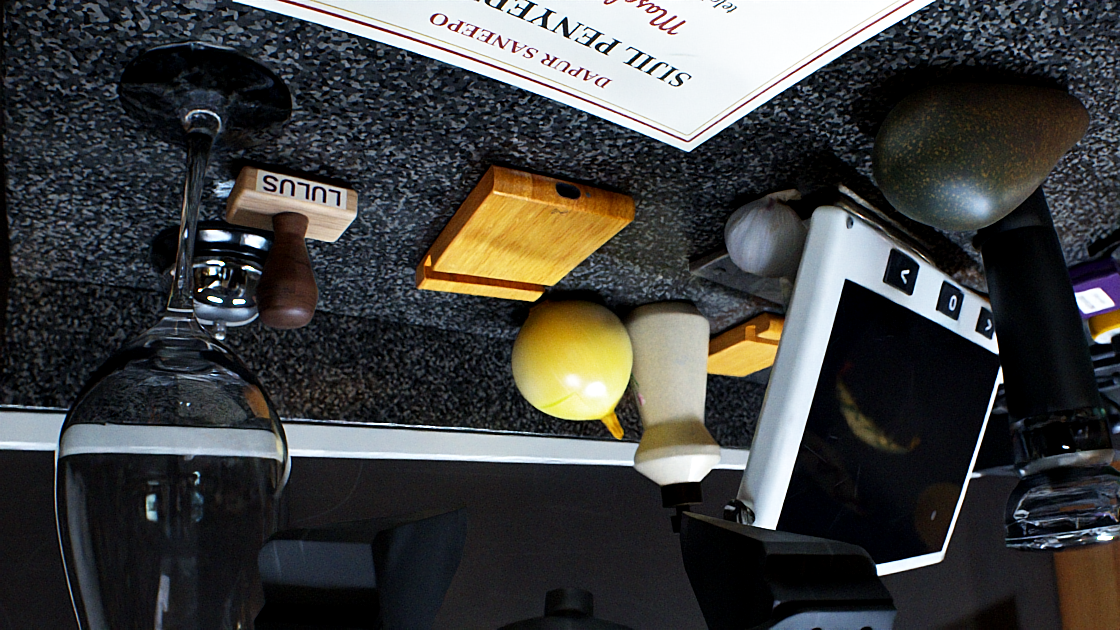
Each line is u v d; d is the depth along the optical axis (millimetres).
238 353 401
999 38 247
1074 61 259
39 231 271
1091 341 757
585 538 615
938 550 525
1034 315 335
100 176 247
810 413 333
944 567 1183
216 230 309
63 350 320
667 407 520
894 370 380
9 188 232
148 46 187
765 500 335
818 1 224
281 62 215
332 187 295
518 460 564
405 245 379
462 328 526
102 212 274
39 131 207
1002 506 1482
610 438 633
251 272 331
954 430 470
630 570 648
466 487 535
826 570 164
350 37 212
